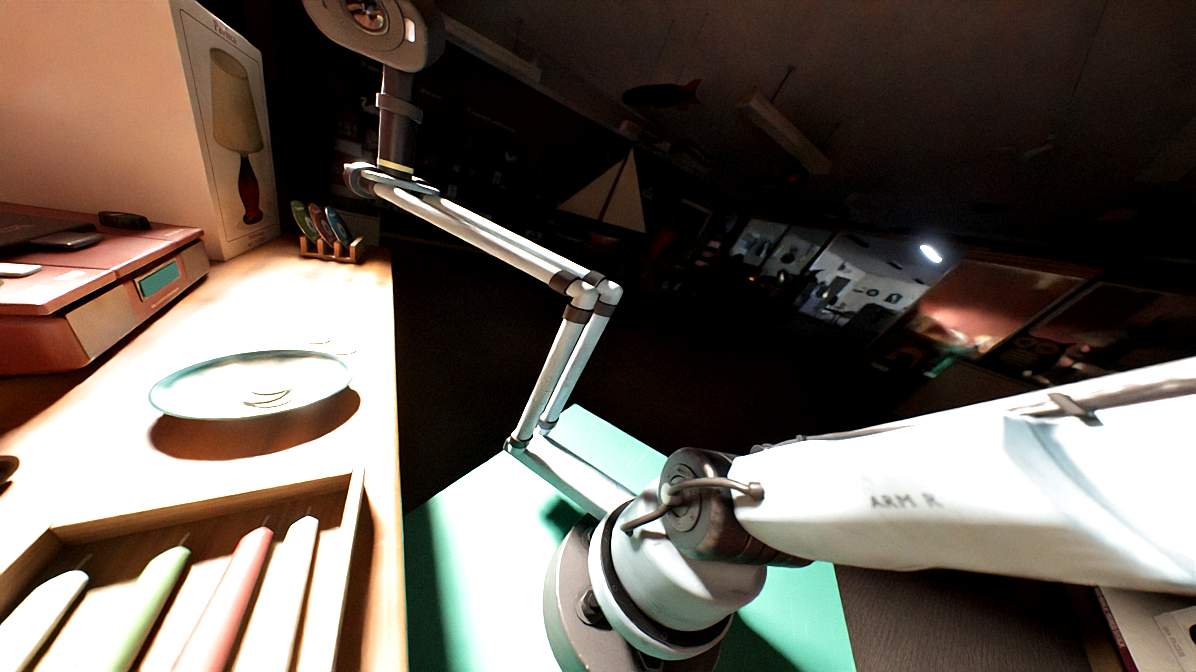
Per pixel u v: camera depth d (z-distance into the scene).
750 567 0.184
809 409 2.153
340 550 0.150
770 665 0.262
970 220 3.606
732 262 3.904
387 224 3.498
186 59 0.349
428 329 1.708
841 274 11.459
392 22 0.181
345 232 0.641
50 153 0.343
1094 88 1.457
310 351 0.293
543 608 0.253
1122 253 3.192
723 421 1.650
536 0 1.991
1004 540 0.083
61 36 0.305
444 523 0.298
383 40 0.187
